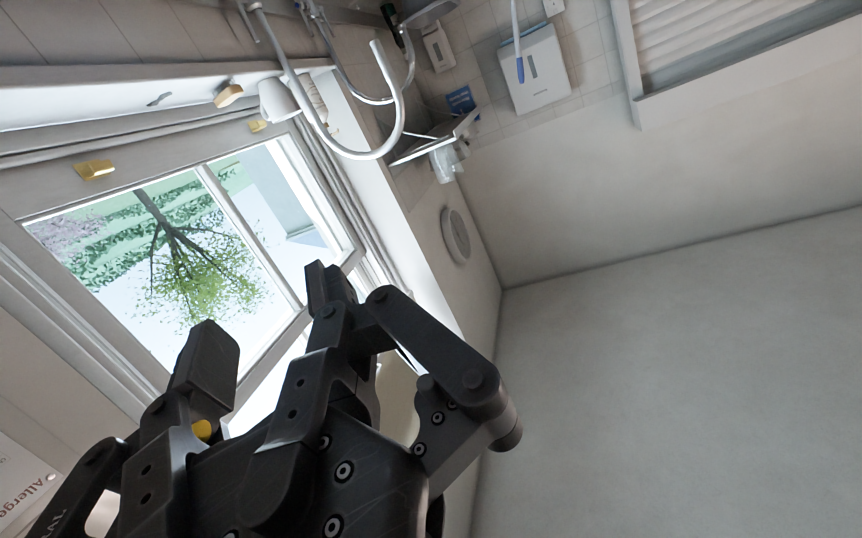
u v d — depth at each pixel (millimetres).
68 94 572
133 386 662
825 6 1618
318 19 1178
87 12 628
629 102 1943
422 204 1733
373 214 1502
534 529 1272
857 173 1905
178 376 131
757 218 2099
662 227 2233
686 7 1688
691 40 1750
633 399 1530
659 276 2112
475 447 88
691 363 1562
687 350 1623
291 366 105
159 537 77
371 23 1701
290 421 90
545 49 1799
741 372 1444
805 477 1109
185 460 105
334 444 88
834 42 1556
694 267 2057
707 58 1775
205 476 95
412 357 100
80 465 114
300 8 1112
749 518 1079
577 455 1428
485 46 1957
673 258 2198
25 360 461
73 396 490
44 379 471
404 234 1549
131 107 743
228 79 849
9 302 548
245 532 80
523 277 2608
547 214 2345
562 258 2473
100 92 613
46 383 472
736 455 1218
